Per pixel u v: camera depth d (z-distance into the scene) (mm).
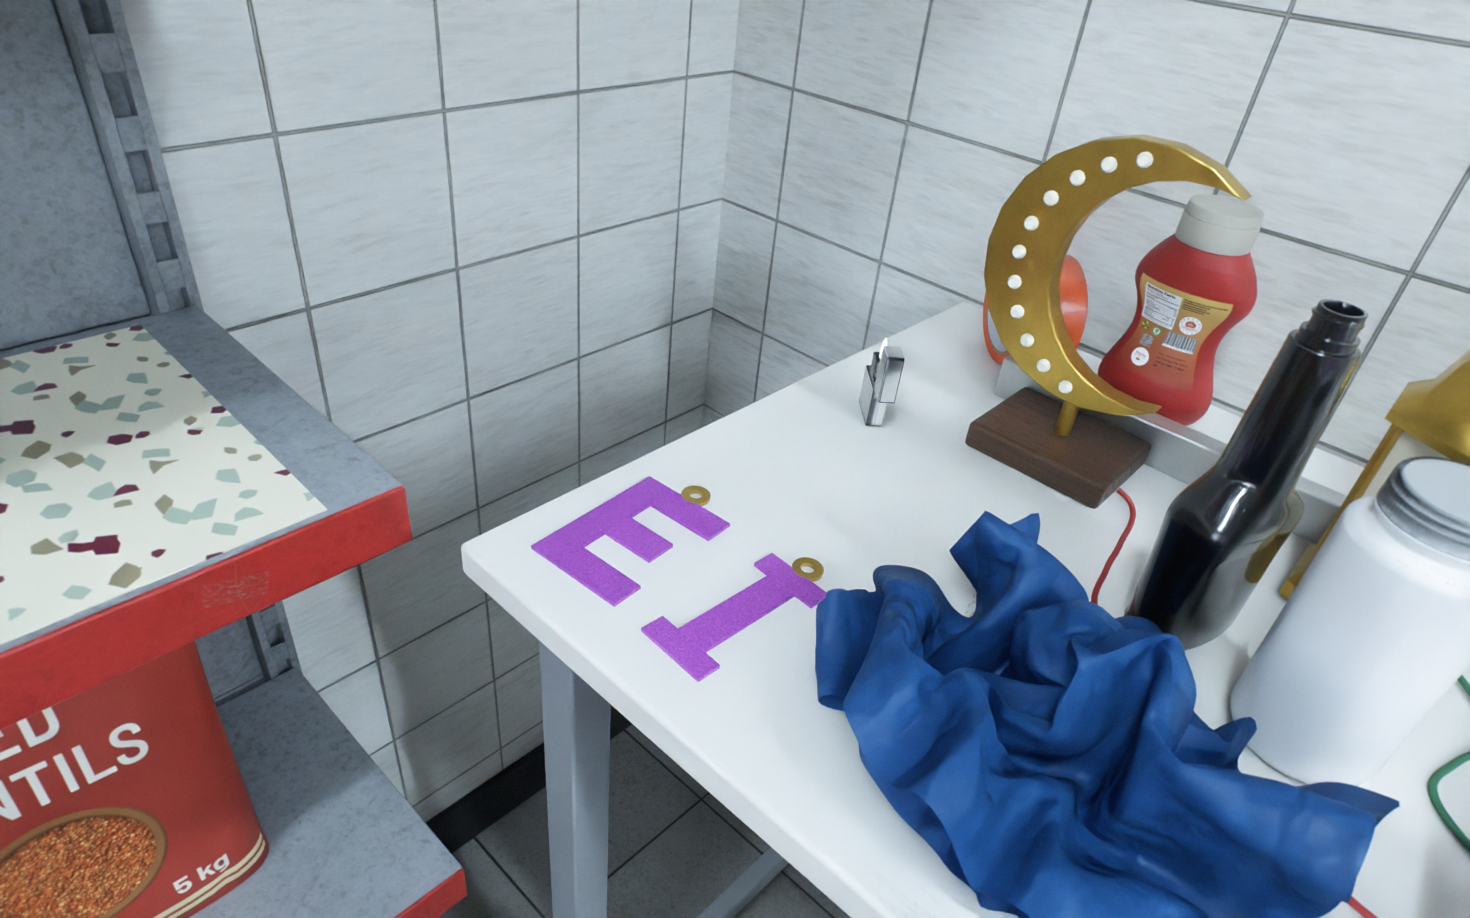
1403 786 455
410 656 1076
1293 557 607
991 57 811
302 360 799
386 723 1099
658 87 953
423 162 796
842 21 902
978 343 837
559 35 837
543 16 816
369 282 812
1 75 541
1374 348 688
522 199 892
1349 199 664
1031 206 617
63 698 414
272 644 880
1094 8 736
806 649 500
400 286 837
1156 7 705
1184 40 700
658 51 930
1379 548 385
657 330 1133
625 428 1176
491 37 788
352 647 1001
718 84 1014
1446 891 408
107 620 412
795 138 996
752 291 1130
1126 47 731
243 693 886
